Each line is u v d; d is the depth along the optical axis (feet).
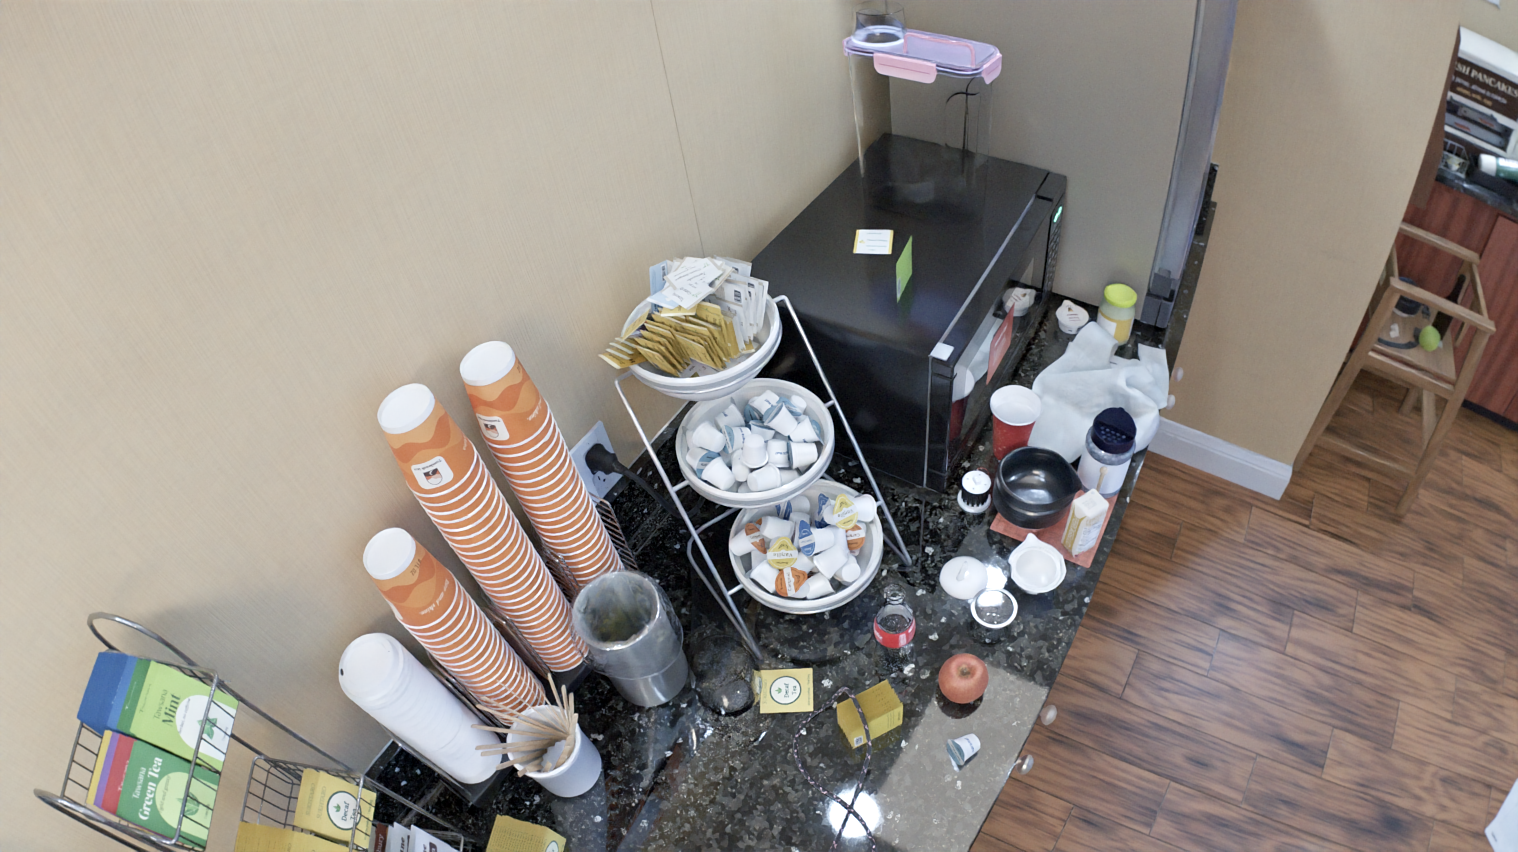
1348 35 3.790
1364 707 5.135
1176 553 6.563
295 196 1.933
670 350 3.057
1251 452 6.638
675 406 4.006
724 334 3.075
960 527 3.729
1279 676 5.548
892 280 3.559
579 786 2.993
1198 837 4.829
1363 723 5.044
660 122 3.154
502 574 2.772
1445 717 4.809
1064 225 4.313
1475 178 5.275
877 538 3.399
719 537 3.881
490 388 2.476
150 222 1.573
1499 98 4.852
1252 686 5.554
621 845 2.883
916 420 3.530
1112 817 5.108
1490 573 5.555
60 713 1.600
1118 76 3.482
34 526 1.470
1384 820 4.424
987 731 3.024
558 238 2.915
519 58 2.425
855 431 3.850
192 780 1.508
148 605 1.851
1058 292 4.668
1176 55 3.211
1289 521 6.537
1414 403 6.885
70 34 1.182
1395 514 6.303
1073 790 5.323
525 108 2.538
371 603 2.674
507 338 2.872
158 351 1.709
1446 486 6.357
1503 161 5.025
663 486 4.039
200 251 1.732
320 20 1.771
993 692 3.137
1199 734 5.395
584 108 2.770
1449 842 4.059
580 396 3.351
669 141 3.248
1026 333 4.283
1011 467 3.764
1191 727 5.455
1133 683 5.822
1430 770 4.550
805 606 3.192
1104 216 4.108
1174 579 6.391
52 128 1.240
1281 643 5.744
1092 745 5.539
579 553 3.147
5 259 1.238
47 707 1.556
